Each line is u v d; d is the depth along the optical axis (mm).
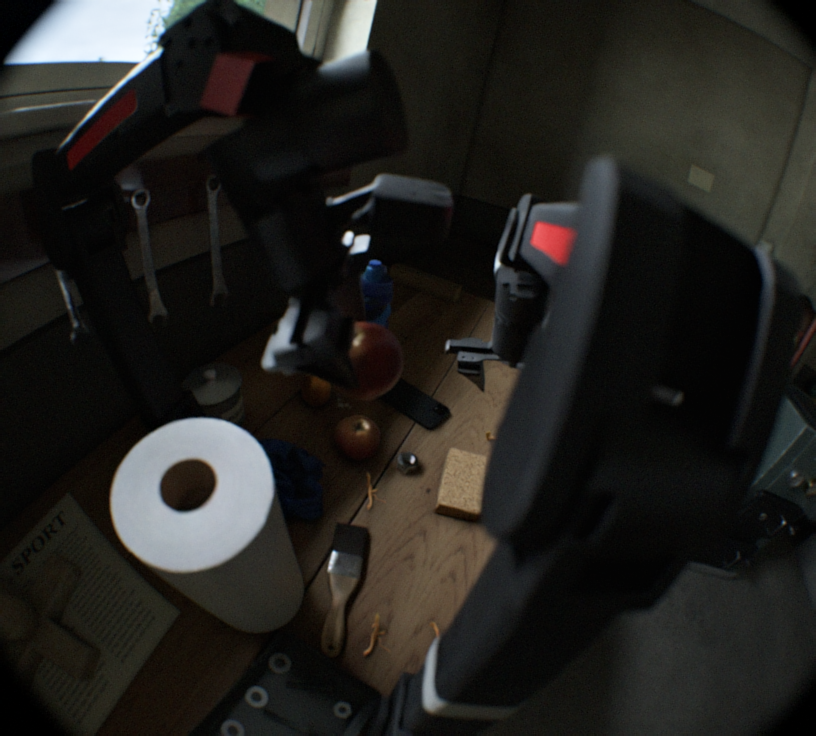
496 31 1168
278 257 184
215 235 454
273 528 195
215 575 150
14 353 214
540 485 72
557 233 161
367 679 252
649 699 677
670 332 86
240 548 157
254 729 173
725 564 1020
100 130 128
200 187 411
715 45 711
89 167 145
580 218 81
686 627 925
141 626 214
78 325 275
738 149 956
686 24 723
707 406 99
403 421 592
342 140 129
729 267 71
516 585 88
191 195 402
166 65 106
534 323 343
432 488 488
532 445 83
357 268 271
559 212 160
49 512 255
